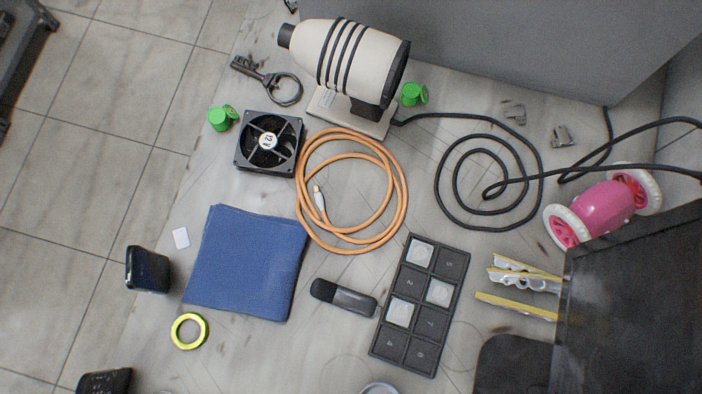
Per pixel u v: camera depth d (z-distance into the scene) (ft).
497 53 2.428
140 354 2.324
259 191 2.515
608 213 2.211
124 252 5.256
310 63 2.081
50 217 5.354
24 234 5.314
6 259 5.245
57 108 5.668
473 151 2.540
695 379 1.186
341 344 2.330
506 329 2.342
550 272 2.406
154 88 5.723
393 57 1.992
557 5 2.012
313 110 2.586
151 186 5.433
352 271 2.413
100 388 1.998
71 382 4.939
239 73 2.678
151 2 6.003
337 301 2.334
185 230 2.462
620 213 2.229
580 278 1.957
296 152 2.488
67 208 5.378
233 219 2.436
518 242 2.443
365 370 2.300
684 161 2.281
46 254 5.256
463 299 2.377
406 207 2.472
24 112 5.658
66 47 5.860
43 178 5.463
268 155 2.562
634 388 1.436
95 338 5.041
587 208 2.230
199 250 2.407
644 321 1.461
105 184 5.442
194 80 5.745
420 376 2.293
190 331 2.348
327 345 2.329
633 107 2.616
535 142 2.571
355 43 1.996
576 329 1.892
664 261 1.428
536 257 2.425
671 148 2.421
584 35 2.134
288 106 2.629
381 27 2.495
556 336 2.043
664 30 1.976
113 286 5.169
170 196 5.404
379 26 2.492
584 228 2.168
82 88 5.728
